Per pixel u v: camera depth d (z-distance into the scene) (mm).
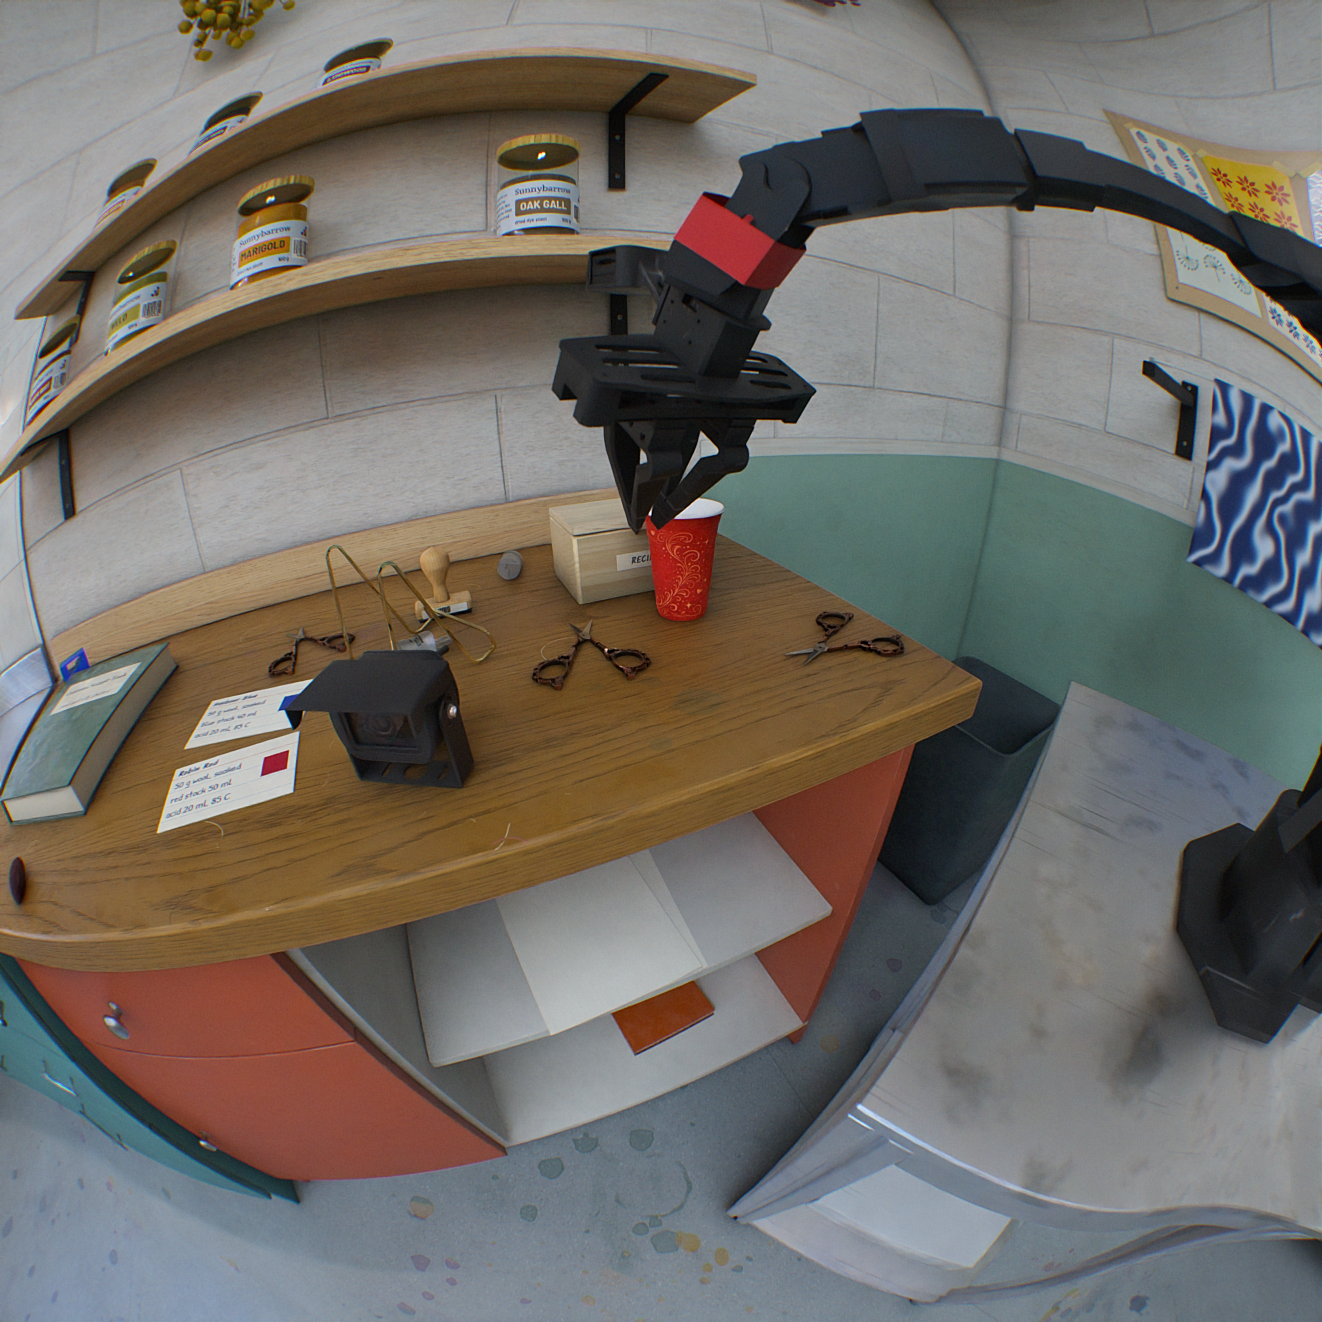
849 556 1048
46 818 232
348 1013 368
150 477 456
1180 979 187
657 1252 568
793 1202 324
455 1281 445
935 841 1134
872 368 858
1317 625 336
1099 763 360
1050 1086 165
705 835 839
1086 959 220
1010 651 1230
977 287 852
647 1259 553
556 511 587
